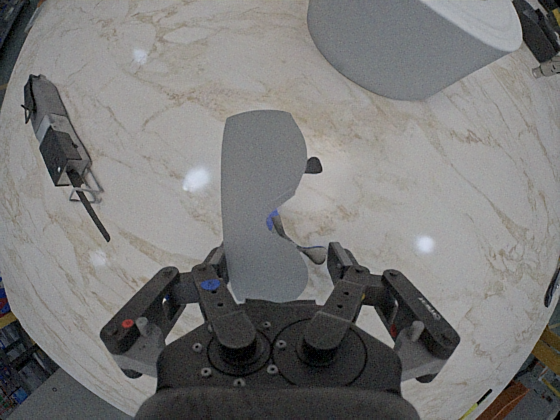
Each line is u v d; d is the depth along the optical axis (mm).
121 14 144
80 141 167
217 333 56
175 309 98
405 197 164
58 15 136
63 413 321
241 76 156
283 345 60
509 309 178
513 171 153
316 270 175
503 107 144
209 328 66
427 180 161
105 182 172
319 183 166
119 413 518
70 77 156
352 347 59
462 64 76
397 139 158
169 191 170
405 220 167
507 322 181
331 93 155
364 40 99
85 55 152
